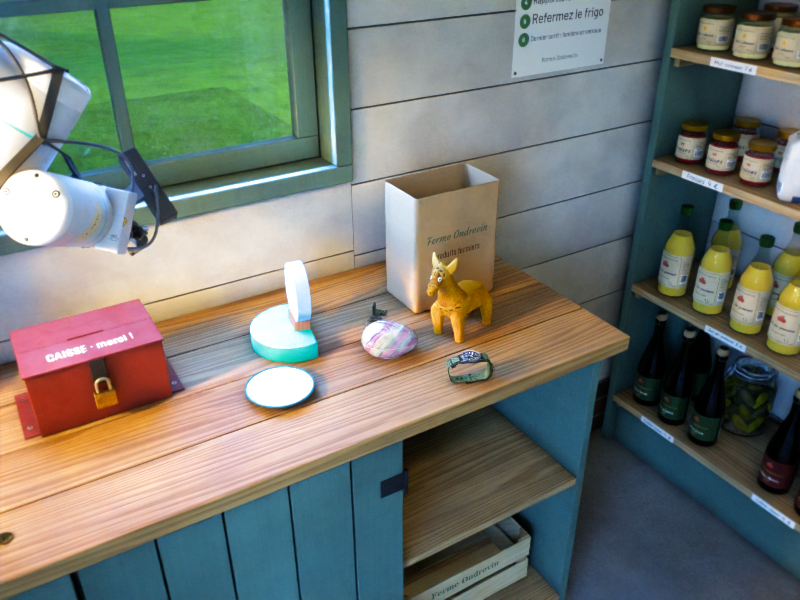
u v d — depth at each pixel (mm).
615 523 2249
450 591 1799
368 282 1712
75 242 1031
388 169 1711
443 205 1497
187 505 1104
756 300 1964
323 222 1679
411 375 1389
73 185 992
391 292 1656
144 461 1189
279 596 1320
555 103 1890
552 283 2178
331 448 1213
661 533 2214
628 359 2446
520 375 1387
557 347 1468
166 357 1441
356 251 1761
